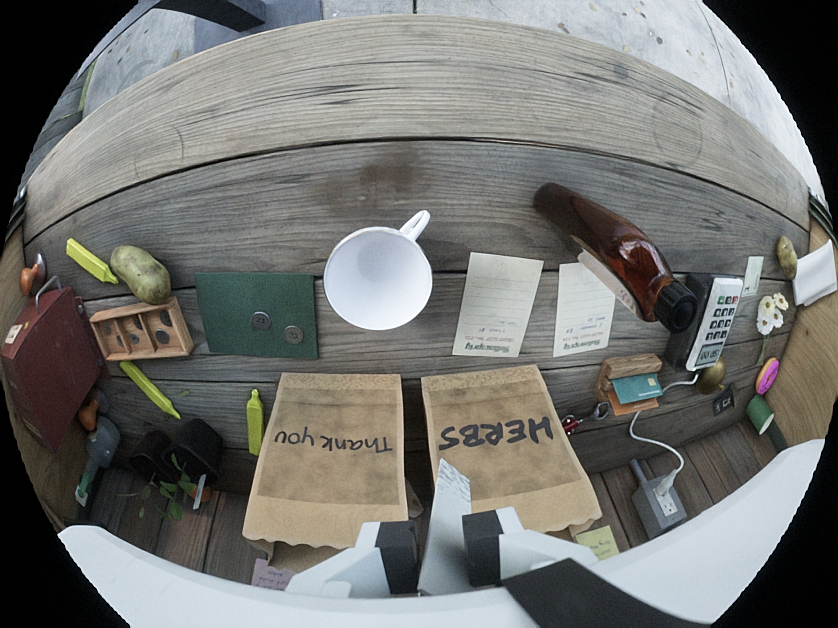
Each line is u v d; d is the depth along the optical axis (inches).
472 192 14.32
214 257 14.66
